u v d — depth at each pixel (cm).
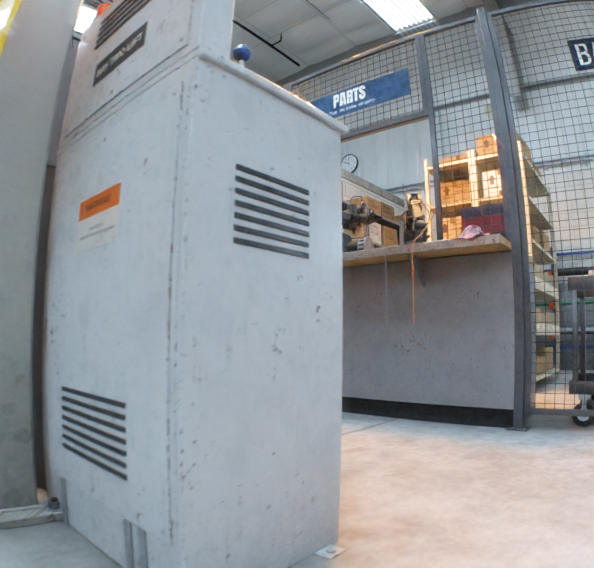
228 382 74.3
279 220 85.4
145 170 78.0
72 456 92.6
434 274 245.4
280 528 81.7
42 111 103.6
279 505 81.8
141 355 74.4
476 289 228.9
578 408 204.0
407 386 251.7
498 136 223.7
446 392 236.0
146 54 83.4
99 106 95.9
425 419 244.8
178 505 66.4
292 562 83.7
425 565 81.2
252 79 80.3
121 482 77.5
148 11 86.1
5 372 96.2
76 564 76.5
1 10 88.8
